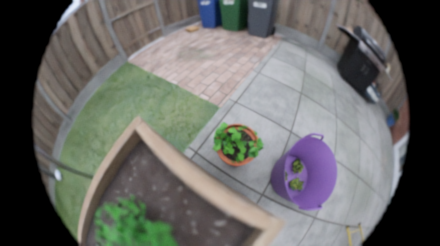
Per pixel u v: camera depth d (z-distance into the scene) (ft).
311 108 2.891
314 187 1.531
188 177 0.689
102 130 2.769
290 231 1.327
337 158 2.002
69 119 2.766
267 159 2.255
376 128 2.093
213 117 2.853
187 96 3.208
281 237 1.287
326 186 1.246
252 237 0.513
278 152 2.313
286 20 5.323
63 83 1.718
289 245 1.106
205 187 0.654
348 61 2.928
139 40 5.450
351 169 1.701
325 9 2.638
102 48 3.493
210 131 2.659
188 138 2.584
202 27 7.324
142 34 5.299
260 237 0.448
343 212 1.092
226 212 0.679
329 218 1.191
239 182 2.058
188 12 6.978
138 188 0.750
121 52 4.795
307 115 2.769
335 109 2.839
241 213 0.554
